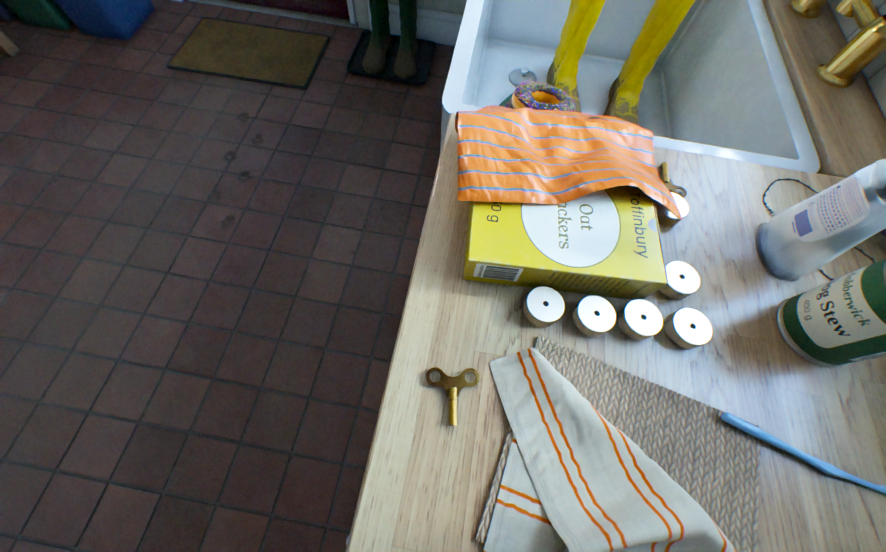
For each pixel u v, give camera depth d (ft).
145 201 4.799
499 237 1.185
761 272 1.349
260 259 4.521
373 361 4.054
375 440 1.046
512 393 1.108
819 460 1.054
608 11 2.836
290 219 4.792
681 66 2.821
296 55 6.133
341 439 3.703
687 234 1.406
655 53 2.467
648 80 3.056
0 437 3.566
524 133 1.402
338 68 6.096
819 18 2.098
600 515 0.943
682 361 1.189
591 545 0.871
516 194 1.226
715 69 2.393
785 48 1.978
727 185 1.522
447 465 1.027
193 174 5.023
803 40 1.997
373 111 5.710
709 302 1.286
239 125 5.448
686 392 1.147
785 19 2.077
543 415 1.075
